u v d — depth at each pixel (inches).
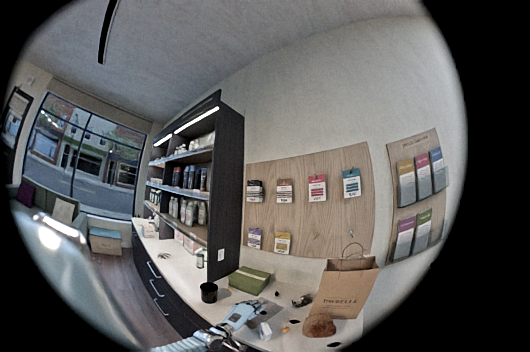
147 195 62.66
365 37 18.53
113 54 36.99
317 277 13.82
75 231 2.28
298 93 32.19
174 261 24.96
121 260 37.73
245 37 39.34
